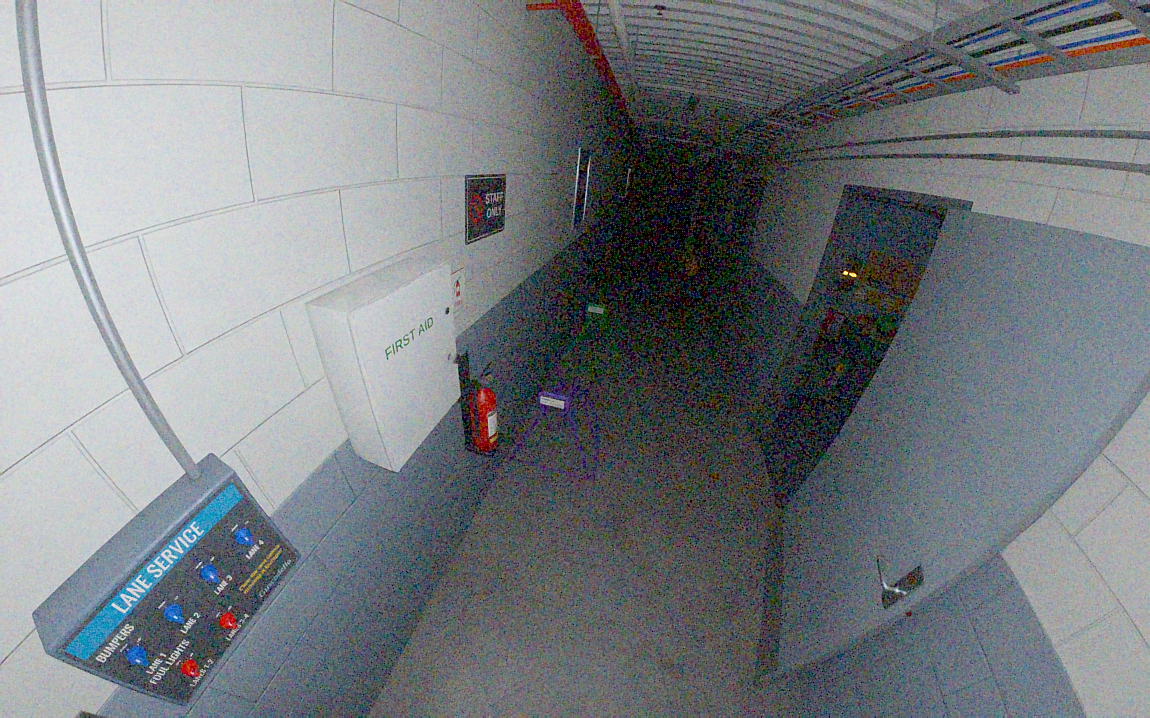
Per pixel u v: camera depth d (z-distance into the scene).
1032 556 0.382
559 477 2.208
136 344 0.286
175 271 0.329
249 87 0.345
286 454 0.594
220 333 0.423
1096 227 0.309
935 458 0.712
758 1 1.094
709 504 2.066
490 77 1.029
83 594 0.160
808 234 2.211
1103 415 0.227
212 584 0.343
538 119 1.565
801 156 2.373
